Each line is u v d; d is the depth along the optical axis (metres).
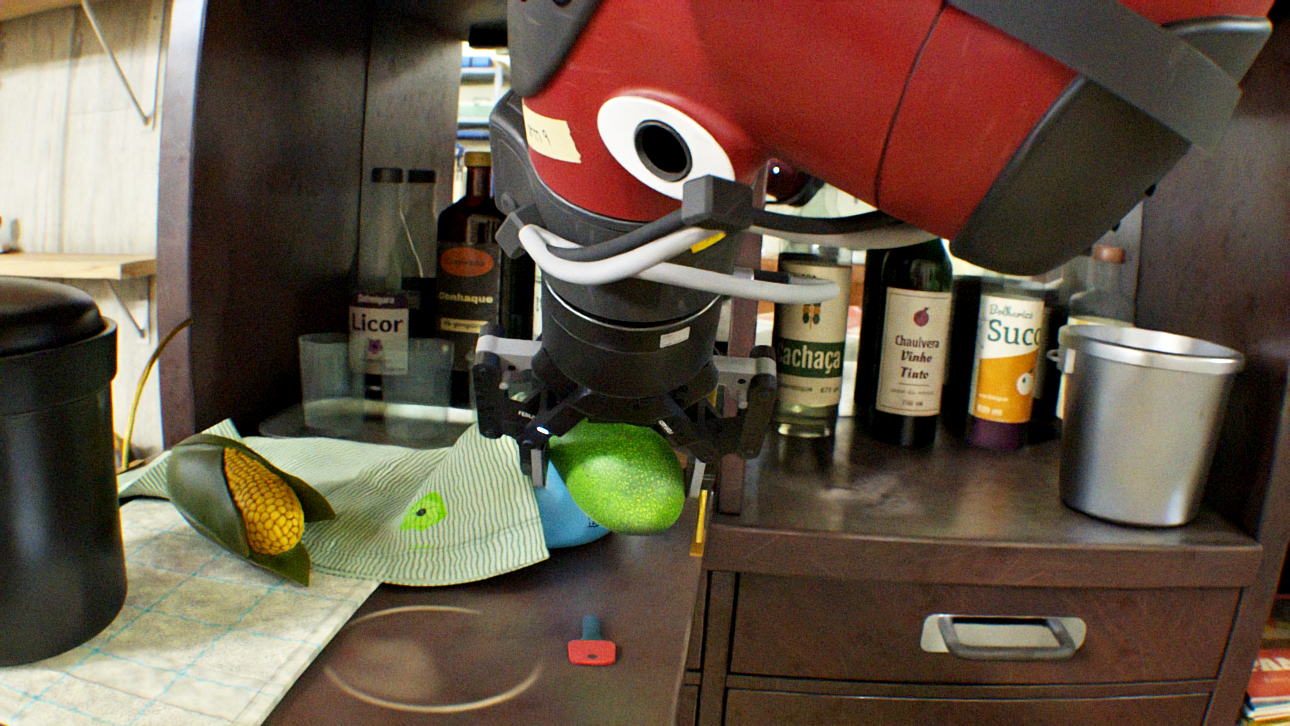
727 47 0.231
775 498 0.759
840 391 0.962
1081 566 0.672
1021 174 0.207
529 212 0.332
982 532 0.693
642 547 0.584
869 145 0.226
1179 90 0.177
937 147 0.216
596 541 0.590
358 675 0.396
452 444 0.849
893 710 0.731
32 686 0.321
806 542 0.690
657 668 0.430
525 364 0.428
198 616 0.419
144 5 1.076
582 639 0.450
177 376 0.740
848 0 0.213
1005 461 0.901
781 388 0.956
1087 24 0.181
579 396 0.422
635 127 0.265
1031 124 0.201
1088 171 0.201
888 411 0.943
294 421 0.863
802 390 0.942
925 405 0.934
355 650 0.419
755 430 0.448
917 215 0.240
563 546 0.560
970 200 0.223
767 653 0.732
